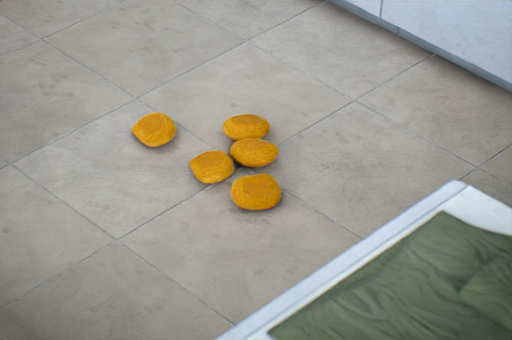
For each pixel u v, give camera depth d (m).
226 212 2.578
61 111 2.839
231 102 2.868
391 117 2.826
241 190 2.549
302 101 2.871
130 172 2.675
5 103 2.862
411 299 1.310
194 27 3.105
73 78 2.938
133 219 2.560
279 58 3.004
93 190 2.629
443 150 2.739
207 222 2.554
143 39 3.063
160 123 2.716
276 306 1.313
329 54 3.017
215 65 2.980
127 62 2.988
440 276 1.337
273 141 2.758
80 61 2.991
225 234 2.527
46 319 2.346
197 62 2.989
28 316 2.351
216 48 3.034
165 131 2.700
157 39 3.063
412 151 2.733
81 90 2.901
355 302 1.305
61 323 2.338
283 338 1.271
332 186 2.642
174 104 2.861
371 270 1.350
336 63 2.988
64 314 2.356
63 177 2.661
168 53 3.018
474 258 1.358
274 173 2.674
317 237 2.521
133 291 2.403
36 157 2.713
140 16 3.142
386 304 1.304
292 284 2.418
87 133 2.778
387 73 2.957
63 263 2.461
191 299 2.387
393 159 2.711
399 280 1.333
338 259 1.368
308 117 2.825
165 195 2.618
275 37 3.072
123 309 2.366
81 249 2.492
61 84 2.919
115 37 3.070
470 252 1.364
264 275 2.437
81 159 2.708
